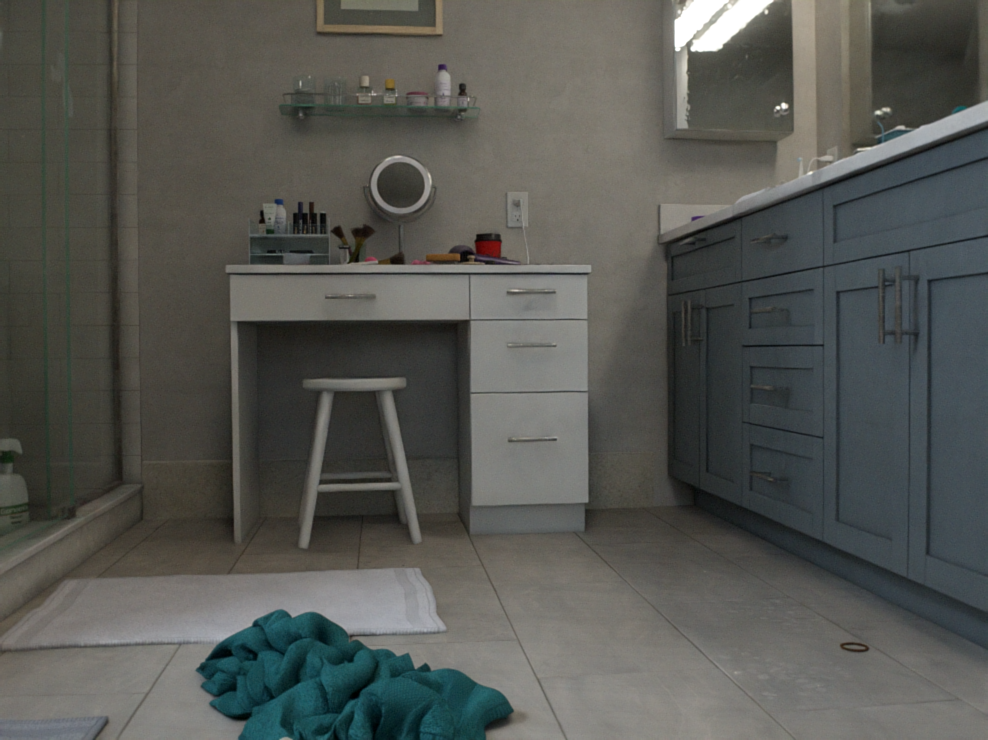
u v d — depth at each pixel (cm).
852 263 190.4
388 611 190.6
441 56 307.6
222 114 300.5
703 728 131.4
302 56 302.8
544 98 311.7
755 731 130.0
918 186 167.3
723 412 266.6
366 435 307.9
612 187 314.9
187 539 268.3
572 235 313.8
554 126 312.2
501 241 296.7
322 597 201.7
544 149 312.1
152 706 140.9
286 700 127.6
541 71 311.3
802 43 320.9
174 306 300.3
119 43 294.9
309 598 200.9
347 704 124.9
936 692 142.9
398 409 308.9
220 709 136.2
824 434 203.5
